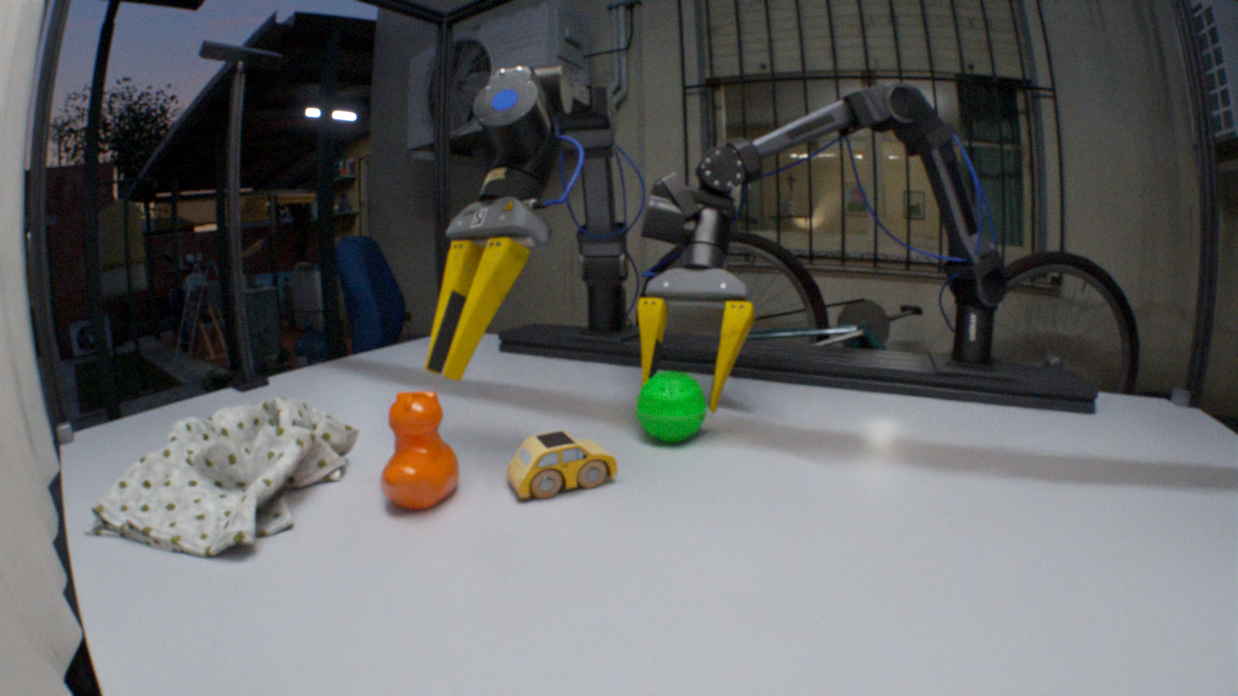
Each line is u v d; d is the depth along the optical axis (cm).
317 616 25.0
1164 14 73.3
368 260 150.9
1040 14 102.3
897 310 158.7
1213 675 9.4
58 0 29.4
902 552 30.6
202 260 1034.4
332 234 263.4
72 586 87.6
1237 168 60.7
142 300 889.7
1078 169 113.5
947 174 56.6
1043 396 55.0
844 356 73.4
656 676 22.4
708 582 30.2
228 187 67.8
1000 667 18.1
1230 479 25.0
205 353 475.7
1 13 9.9
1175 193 92.2
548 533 36.6
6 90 16.3
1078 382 53.0
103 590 21.0
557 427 59.0
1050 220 123.5
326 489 41.8
